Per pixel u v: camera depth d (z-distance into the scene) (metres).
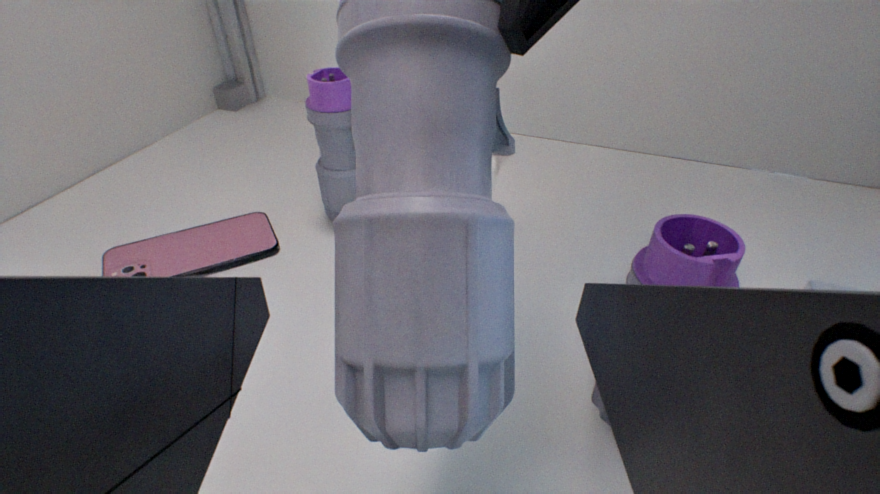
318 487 0.325
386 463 0.338
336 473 0.332
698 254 0.293
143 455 0.062
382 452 0.344
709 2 0.576
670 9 0.593
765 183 0.638
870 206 0.596
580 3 0.621
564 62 0.669
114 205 0.592
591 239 0.541
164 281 0.066
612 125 0.697
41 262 0.507
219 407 0.084
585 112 0.699
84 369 0.051
